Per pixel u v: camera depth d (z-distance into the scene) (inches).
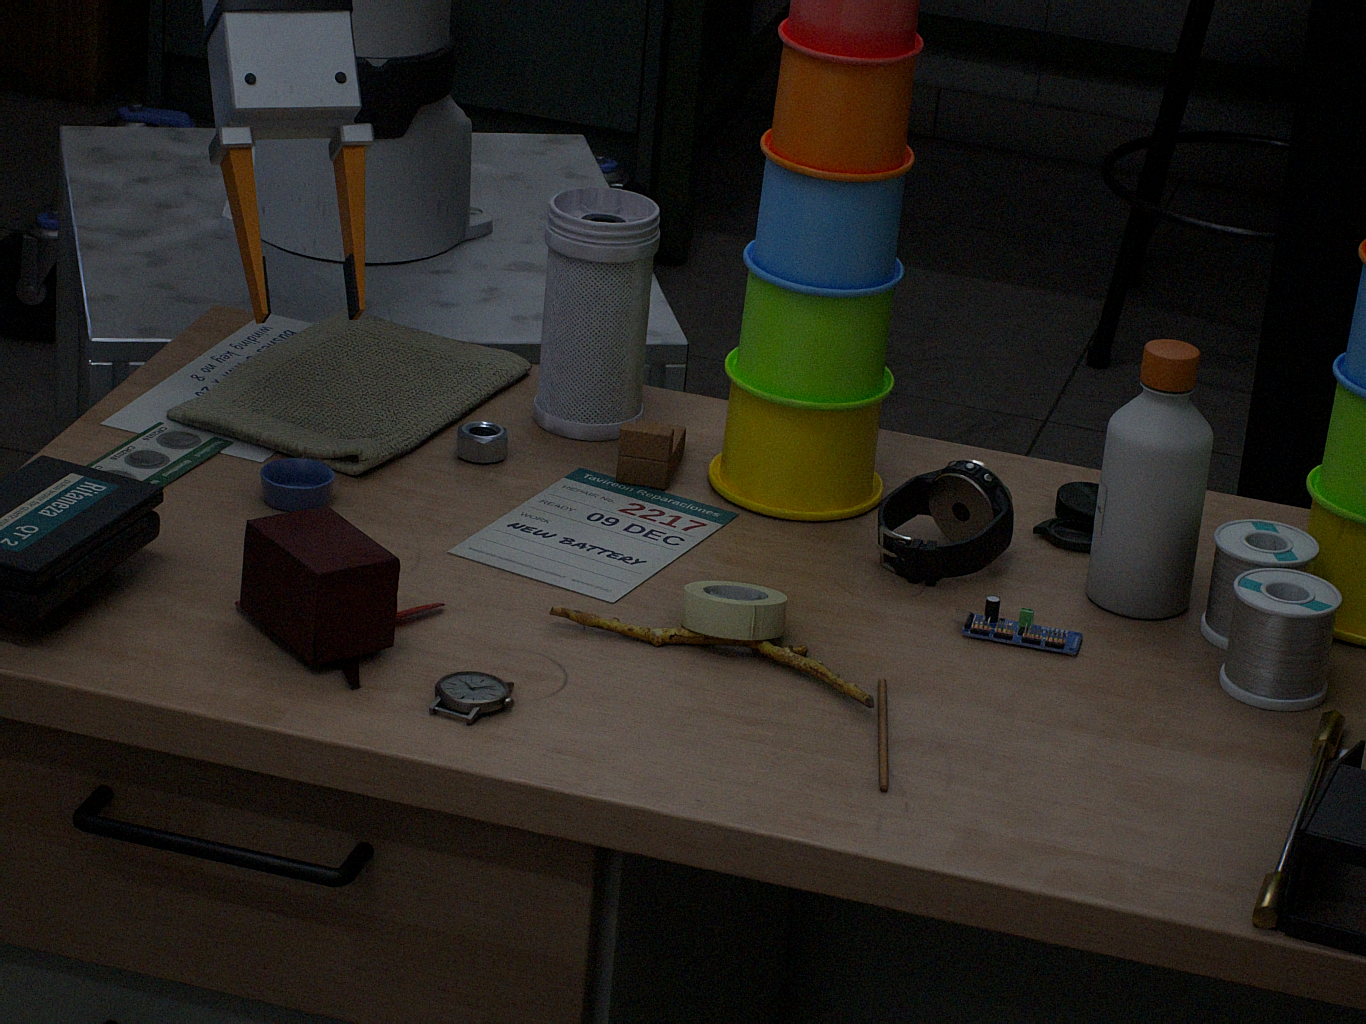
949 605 83.80
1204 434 82.77
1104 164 181.58
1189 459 82.51
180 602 80.77
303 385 91.04
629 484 88.22
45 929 81.12
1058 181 204.04
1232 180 205.23
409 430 89.27
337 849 78.37
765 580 84.19
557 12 192.77
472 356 93.51
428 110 103.27
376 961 79.10
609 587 83.10
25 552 78.05
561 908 77.39
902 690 79.83
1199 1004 94.61
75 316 112.47
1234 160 204.80
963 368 178.41
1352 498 82.95
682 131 184.60
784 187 84.85
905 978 96.64
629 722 77.49
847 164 84.17
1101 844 74.46
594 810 74.64
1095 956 94.92
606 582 83.32
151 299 99.80
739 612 80.16
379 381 91.71
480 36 194.39
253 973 80.05
